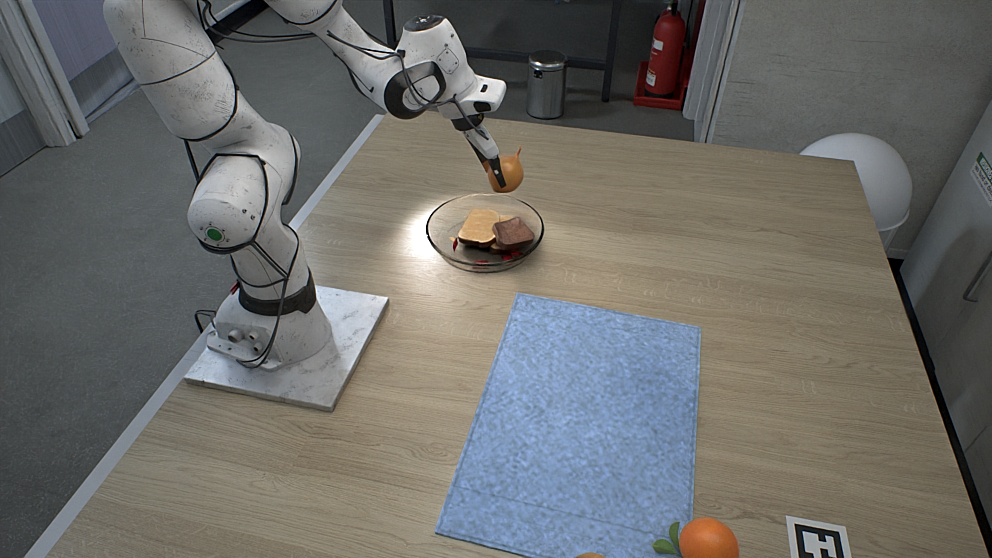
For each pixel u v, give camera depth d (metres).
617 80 3.853
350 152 1.755
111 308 2.374
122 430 1.976
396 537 0.941
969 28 1.926
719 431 1.083
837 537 0.946
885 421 1.101
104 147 3.232
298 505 0.978
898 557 0.924
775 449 1.058
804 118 2.206
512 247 1.400
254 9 4.625
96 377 2.131
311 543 0.934
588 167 1.701
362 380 1.160
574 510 0.970
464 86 1.153
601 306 1.307
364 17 4.600
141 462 1.031
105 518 0.960
